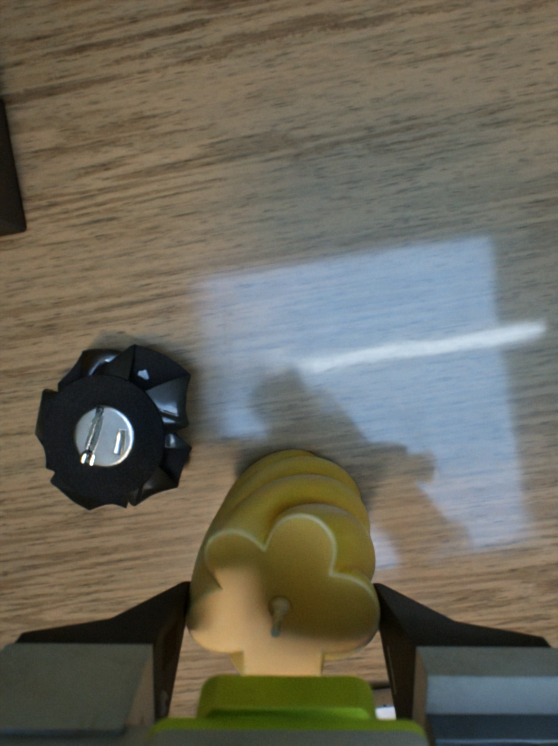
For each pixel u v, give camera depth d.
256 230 0.280
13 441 0.298
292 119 0.275
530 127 0.267
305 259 0.279
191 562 0.295
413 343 0.278
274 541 0.187
